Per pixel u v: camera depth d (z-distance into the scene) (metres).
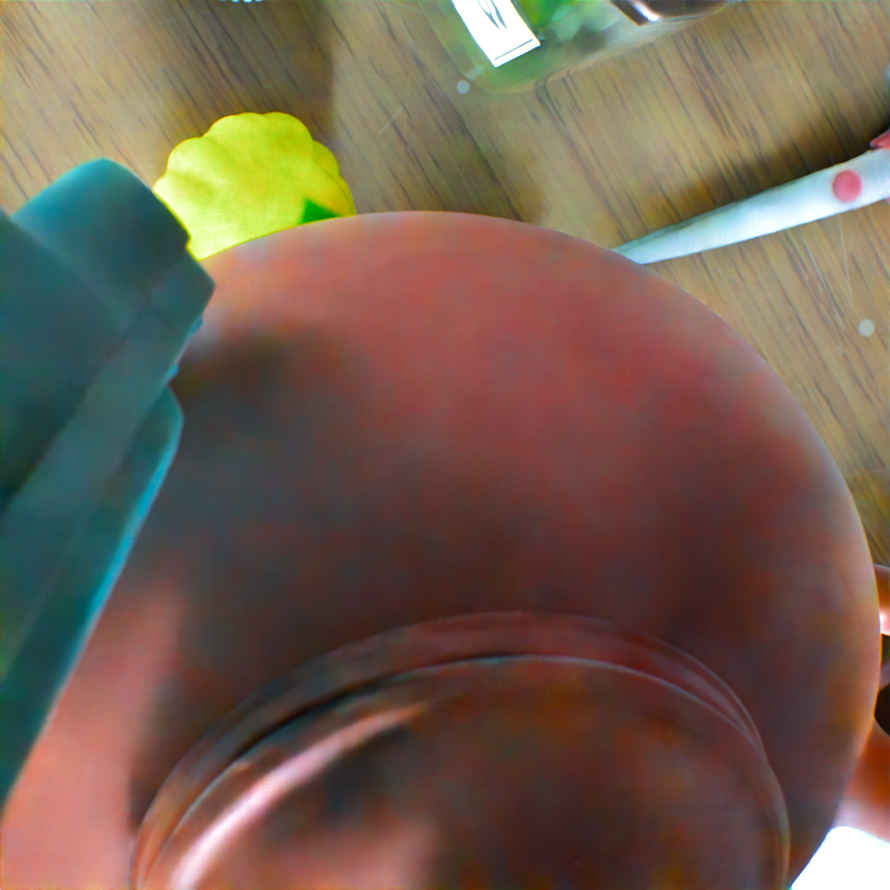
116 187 0.081
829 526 0.105
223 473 0.091
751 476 0.099
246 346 0.095
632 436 0.095
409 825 0.087
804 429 0.108
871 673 0.112
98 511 0.057
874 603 0.112
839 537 0.106
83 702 0.094
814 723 0.107
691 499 0.096
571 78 0.472
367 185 0.462
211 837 0.090
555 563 0.093
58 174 0.443
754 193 0.490
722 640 0.099
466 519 0.091
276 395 0.092
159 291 0.077
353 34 0.456
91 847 0.098
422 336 0.094
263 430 0.092
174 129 0.448
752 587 0.099
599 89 0.474
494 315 0.096
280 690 0.092
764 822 0.100
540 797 0.088
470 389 0.093
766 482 0.100
